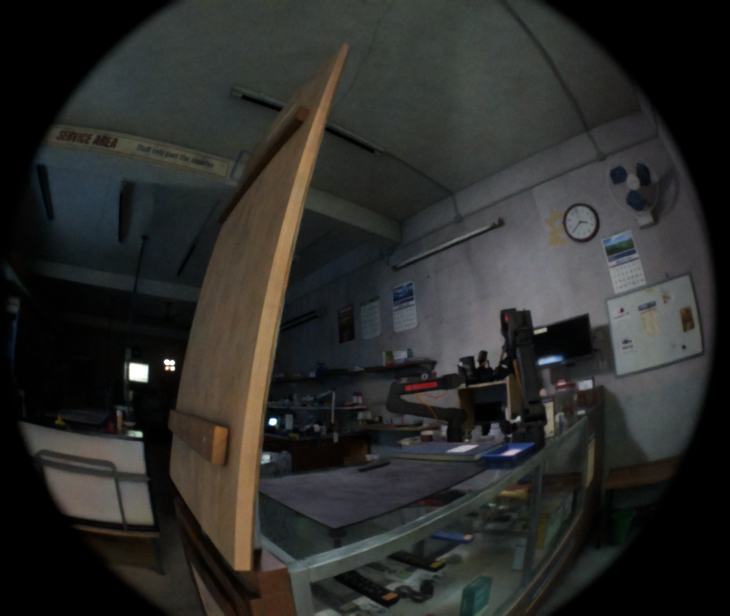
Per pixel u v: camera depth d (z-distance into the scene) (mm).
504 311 1224
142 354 8828
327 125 2003
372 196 2964
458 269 2787
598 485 1388
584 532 1127
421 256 3023
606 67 1145
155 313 6275
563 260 2027
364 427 3042
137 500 1296
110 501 1173
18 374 2902
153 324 7202
